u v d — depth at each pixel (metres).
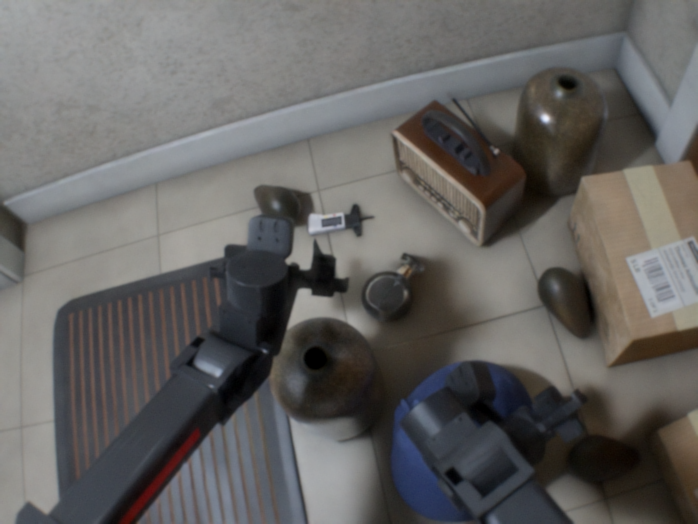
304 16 0.850
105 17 0.766
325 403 0.709
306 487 0.845
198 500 0.858
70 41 0.786
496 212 0.873
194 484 0.869
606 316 0.810
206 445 0.891
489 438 0.468
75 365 0.985
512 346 0.879
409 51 0.957
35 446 0.939
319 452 0.864
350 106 1.038
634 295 0.736
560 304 0.838
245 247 0.722
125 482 0.464
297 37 0.885
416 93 1.038
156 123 0.989
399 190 1.020
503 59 0.994
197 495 0.861
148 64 0.866
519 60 1.001
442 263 0.953
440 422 0.541
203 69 0.903
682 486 0.699
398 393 0.880
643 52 0.945
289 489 0.846
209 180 1.098
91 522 0.432
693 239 0.750
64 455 0.922
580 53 1.006
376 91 1.015
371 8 0.859
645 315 0.723
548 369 0.855
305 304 0.964
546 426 0.585
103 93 0.896
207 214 1.067
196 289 1.004
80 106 0.907
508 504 0.433
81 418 0.943
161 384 0.945
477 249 0.952
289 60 0.926
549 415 0.593
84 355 0.990
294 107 1.020
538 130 0.843
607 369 0.839
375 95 1.024
